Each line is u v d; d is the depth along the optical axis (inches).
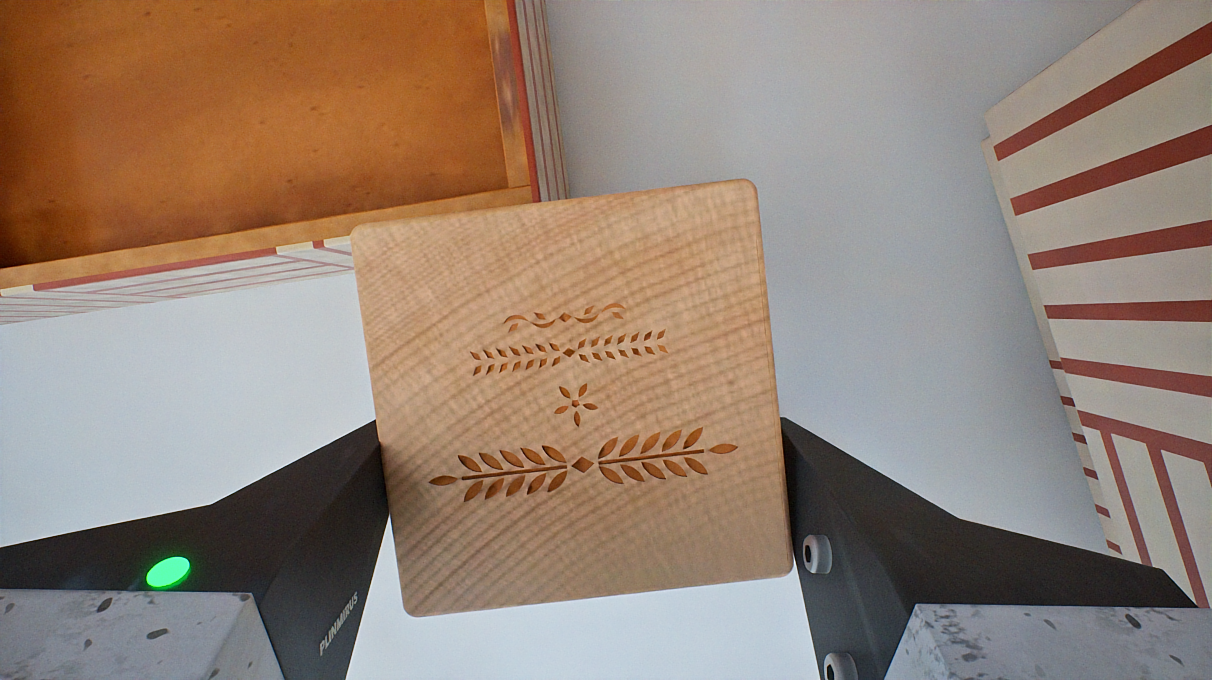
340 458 4.33
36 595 2.87
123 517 10.81
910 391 9.27
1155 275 4.95
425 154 9.72
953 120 9.03
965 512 9.27
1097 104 4.98
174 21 10.07
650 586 4.68
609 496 4.63
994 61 8.93
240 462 10.52
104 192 10.35
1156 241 4.83
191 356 10.52
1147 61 4.38
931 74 9.03
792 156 9.30
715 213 4.48
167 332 10.55
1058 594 3.17
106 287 8.41
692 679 9.84
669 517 4.64
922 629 2.91
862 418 9.37
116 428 10.74
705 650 9.80
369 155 9.82
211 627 2.76
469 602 4.69
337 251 7.95
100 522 10.86
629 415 4.58
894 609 3.17
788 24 9.21
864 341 9.31
